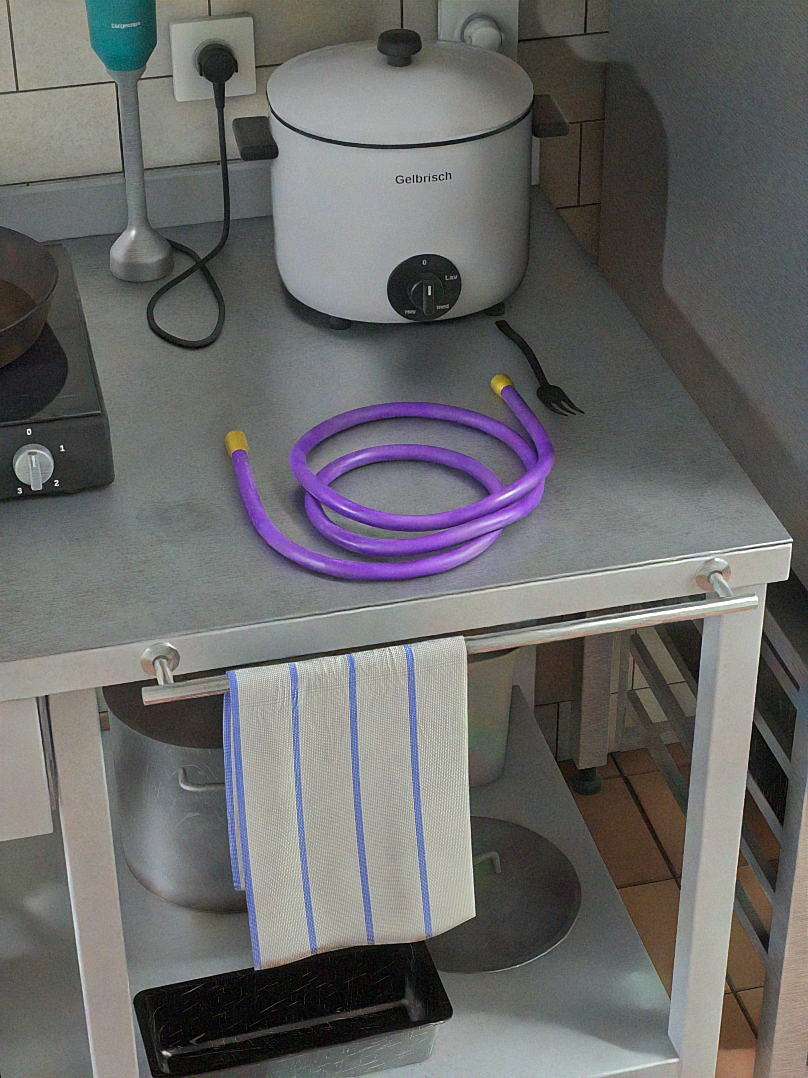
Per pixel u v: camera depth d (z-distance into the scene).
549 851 2.426
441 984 2.165
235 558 1.789
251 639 1.725
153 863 2.346
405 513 1.842
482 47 2.173
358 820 1.786
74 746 1.778
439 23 2.259
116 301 2.165
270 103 2.063
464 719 1.754
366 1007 2.235
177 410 1.987
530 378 2.031
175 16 2.194
